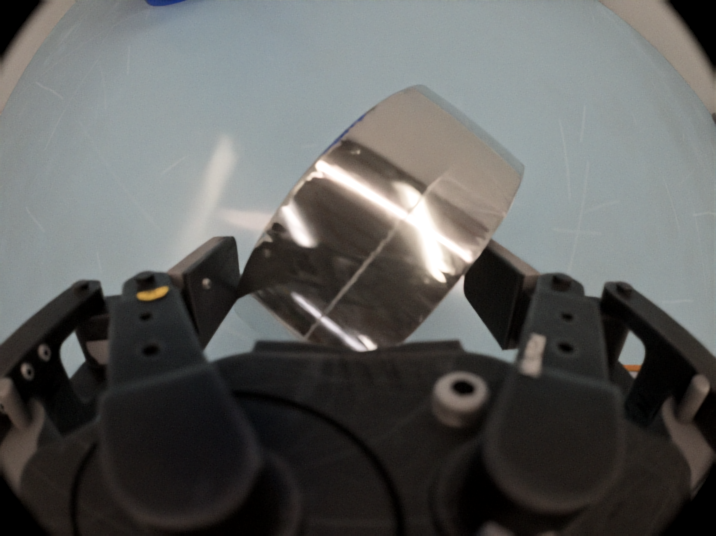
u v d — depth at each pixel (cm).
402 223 7.9
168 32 23.5
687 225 22.3
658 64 25.5
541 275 6.7
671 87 25.0
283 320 9.5
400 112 8.6
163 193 21.6
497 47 23.5
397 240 7.9
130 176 21.7
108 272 20.9
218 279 8.8
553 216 21.8
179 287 7.0
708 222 22.5
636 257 21.6
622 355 20.7
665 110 24.1
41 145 22.3
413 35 23.4
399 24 23.5
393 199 8.0
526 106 22.8
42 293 20.5
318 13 23.6
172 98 22.5
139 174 21.8
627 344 20.8
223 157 21.9
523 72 23.3
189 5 24.0
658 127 23.5
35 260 20.9
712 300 21.4
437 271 7.9
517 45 23.7
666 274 21.6
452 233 7.9
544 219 21.8
